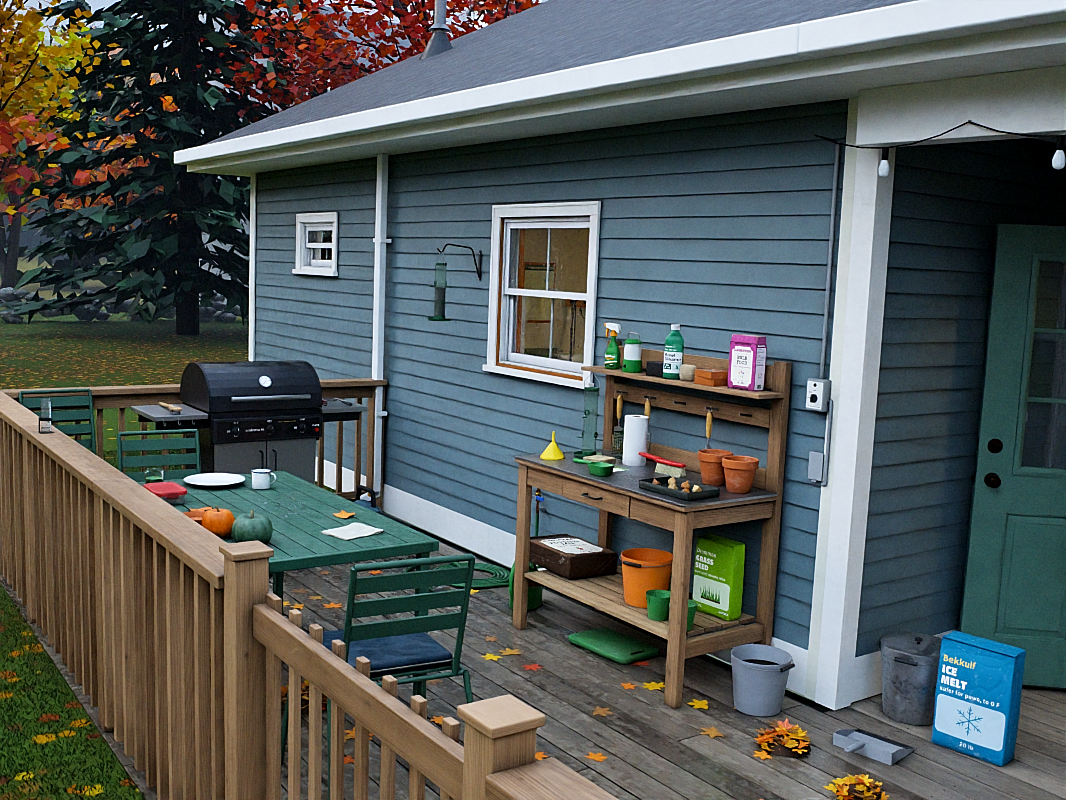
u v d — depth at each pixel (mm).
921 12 3380
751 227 4782
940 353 4625
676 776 3848
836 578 4449
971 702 4064
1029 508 4684
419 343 7237
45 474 4624
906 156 4324
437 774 2014
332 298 8319
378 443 7637
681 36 4907
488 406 6577
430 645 3647
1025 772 3955
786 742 4047
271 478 5108
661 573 4808
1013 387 4636
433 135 6215
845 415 4380
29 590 5099
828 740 4192
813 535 4572
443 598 3433
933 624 4858
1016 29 3247
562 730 4201
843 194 4359
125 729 3696
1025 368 4609
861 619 4542
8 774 3597
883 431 4461
